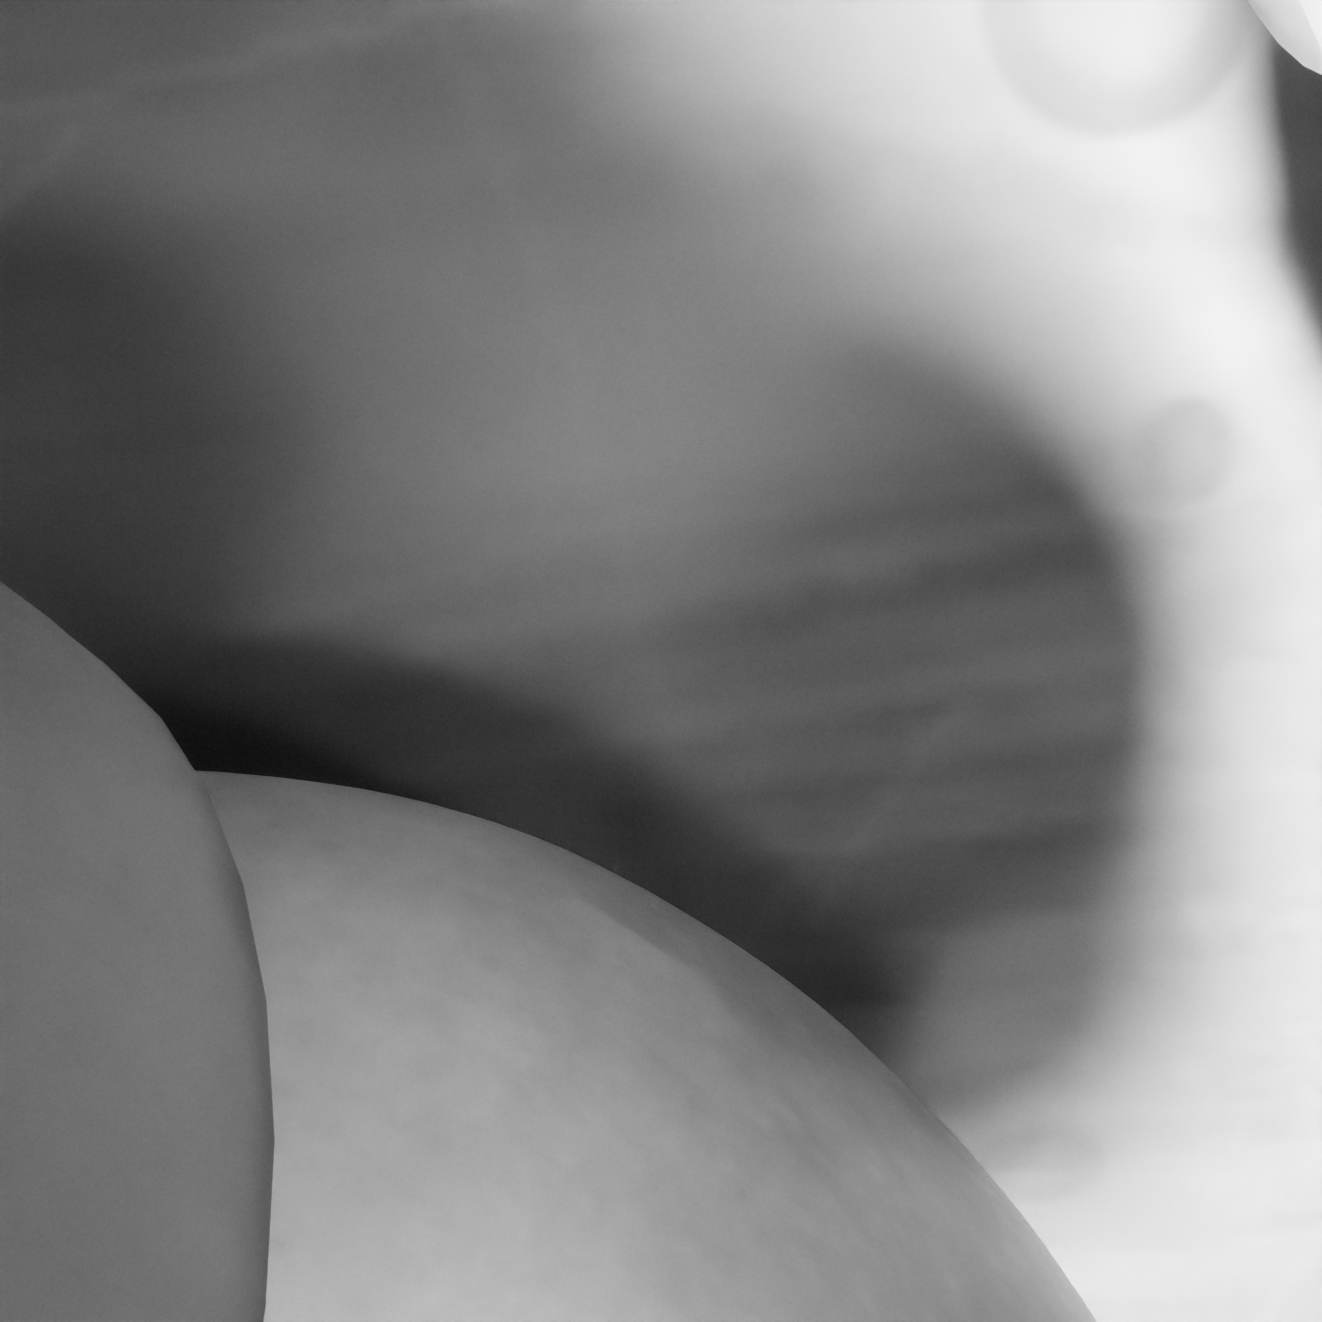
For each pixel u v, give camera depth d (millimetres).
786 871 97
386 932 68
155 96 80
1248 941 98
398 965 67
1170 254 83
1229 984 99
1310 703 92
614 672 92
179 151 81
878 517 88
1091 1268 108
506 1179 62
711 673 92
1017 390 86
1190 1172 105
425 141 81
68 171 82
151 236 83
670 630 91
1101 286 83
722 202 82
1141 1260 108
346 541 89
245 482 88
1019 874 97
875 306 84
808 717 93
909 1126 76
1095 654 91
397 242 83
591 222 82
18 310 84
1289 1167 105
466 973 68
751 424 86
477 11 79
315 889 69
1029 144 81
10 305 84
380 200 82
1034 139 81
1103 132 81
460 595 90
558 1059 66
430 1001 66
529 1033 66
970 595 90
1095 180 81
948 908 98
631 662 92
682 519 88
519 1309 60
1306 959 99
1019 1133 104
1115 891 97
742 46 79
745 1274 64
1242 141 81
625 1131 65
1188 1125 103
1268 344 85
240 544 89
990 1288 71
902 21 79
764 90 80
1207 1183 105
